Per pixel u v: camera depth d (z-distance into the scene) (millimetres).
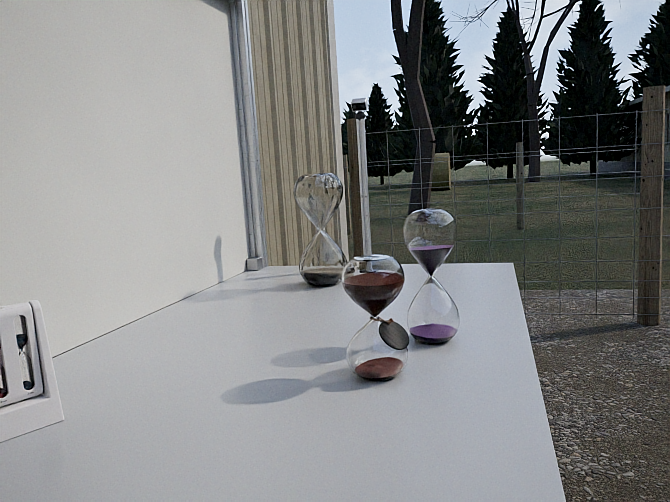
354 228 3580
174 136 1305
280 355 870
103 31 1072
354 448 565
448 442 565
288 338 957
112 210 1087
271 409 672
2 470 565
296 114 2668
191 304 1266
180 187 1326
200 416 664
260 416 654
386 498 476
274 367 818
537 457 526
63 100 967
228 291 1385
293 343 927
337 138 3344
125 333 1055
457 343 874
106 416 681
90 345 990
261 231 1688
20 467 569
